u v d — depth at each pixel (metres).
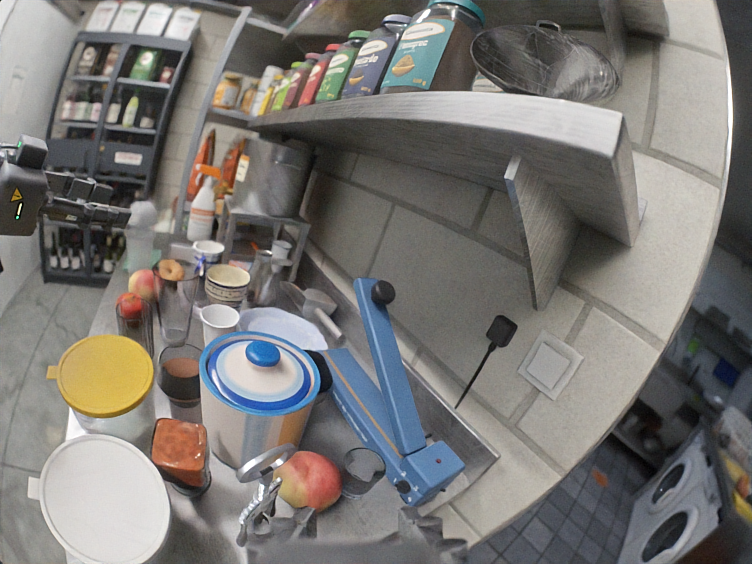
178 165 1.905
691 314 1.701
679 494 0.666
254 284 0.655
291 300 0.780
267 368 0.301
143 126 1.300
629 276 0.268
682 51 0.140
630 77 0.230
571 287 0.334
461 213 0.489
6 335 0.652
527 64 0.175
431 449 0.357
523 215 0.210
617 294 0.280
